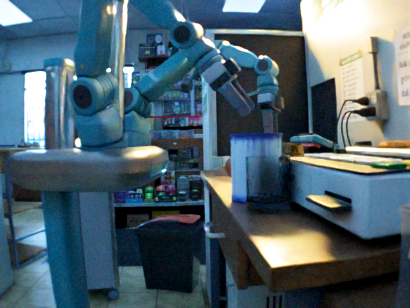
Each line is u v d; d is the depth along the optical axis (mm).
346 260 339
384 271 343
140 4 800
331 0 1505
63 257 1127
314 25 1748
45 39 6067
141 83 1328
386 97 1088
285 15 5590
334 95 1591
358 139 1314
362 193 363
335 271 338
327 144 1169
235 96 780
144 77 1332
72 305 1133
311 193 522
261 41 1906
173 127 6241
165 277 2304
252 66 1180
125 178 947
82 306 1177
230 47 1228
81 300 1176
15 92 6157
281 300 1528
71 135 1200
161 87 1327
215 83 783
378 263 342
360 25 1265
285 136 1921
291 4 5071
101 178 931
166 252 2287
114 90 981
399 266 344
